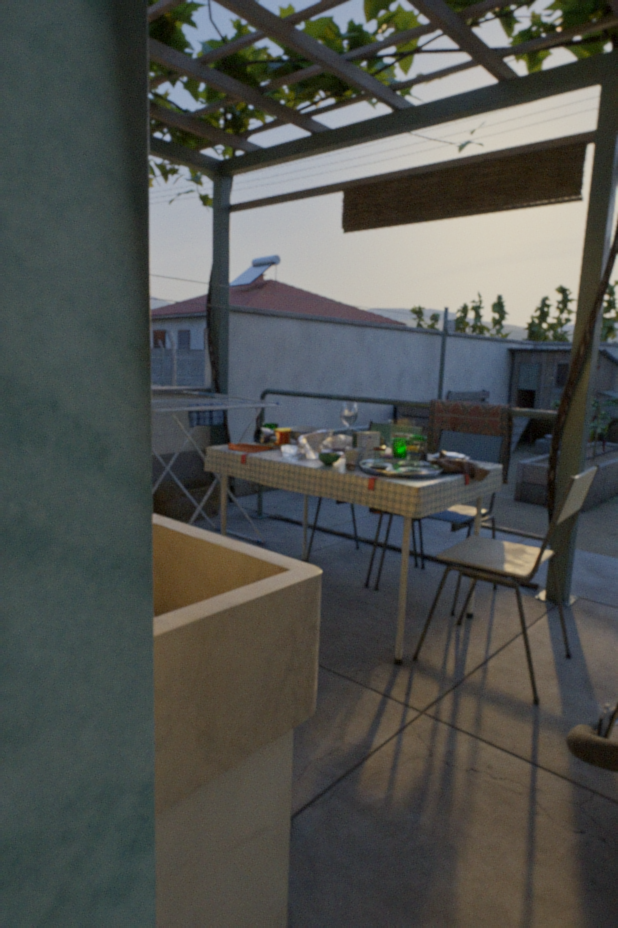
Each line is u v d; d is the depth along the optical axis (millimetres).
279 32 2662
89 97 298
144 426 349
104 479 334
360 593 3141
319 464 2598
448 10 2538
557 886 1407
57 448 311
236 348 4947
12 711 312
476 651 2549
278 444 3104
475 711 2106
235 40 2920
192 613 825
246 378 5078
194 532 1203
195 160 4221
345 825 1568
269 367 5264
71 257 302
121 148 314
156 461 4508
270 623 921
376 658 2459
